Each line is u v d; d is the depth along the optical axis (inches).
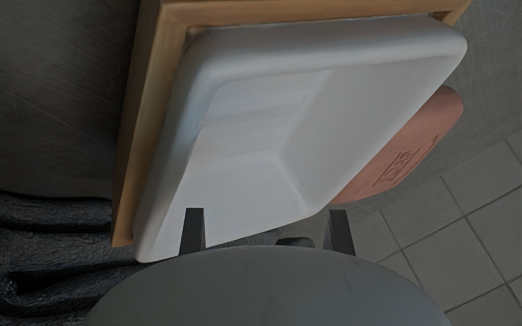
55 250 8.20
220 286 3.18
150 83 4.74
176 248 7.74
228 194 8.21
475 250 41.69
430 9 5.69
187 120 4.62
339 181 8.09
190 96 4.39
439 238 43.09
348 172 7.85
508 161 42.00
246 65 4.30
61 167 8.02
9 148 7.08
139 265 9.95
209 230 7.99
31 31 5.52
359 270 3.45
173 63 4.64
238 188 8.30
